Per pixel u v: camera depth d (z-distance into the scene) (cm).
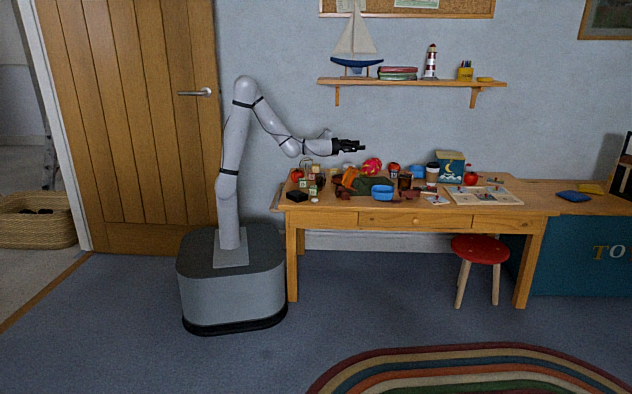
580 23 183.7
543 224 166.6
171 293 193.4
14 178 353.6
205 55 181.4
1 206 243.2
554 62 190.9
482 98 199.0
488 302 188.1
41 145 466.3
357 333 167.8
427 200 170.9
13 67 433.6
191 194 209.1
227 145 155.0
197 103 190.3
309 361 152.8
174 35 179.2
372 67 195.9
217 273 156.6
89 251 230.5
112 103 193.7
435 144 209.2
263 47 194.7
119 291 194.5
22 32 424.7
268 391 139.5
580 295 193.0
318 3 186.0
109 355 154.7
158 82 187.9
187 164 202.8
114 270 212.3
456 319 176.5
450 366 150.4
